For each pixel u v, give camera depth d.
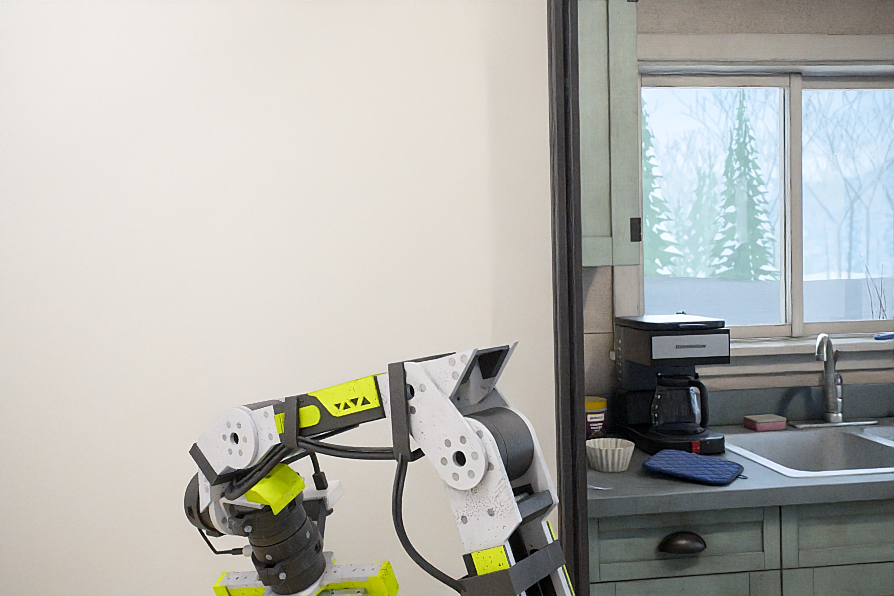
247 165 0.928
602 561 1.664
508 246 0.974
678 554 1.686
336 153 0.941
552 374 0.987
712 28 2.278
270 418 0.695
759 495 1.660
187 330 0.924
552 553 0.594
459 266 0.966
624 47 1.913
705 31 2.276
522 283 0.978
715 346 1.944
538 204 0.977
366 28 0.941
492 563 0.558
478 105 0.963
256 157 0.929
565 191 0.951
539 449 0.602
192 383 0.927
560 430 0.966
